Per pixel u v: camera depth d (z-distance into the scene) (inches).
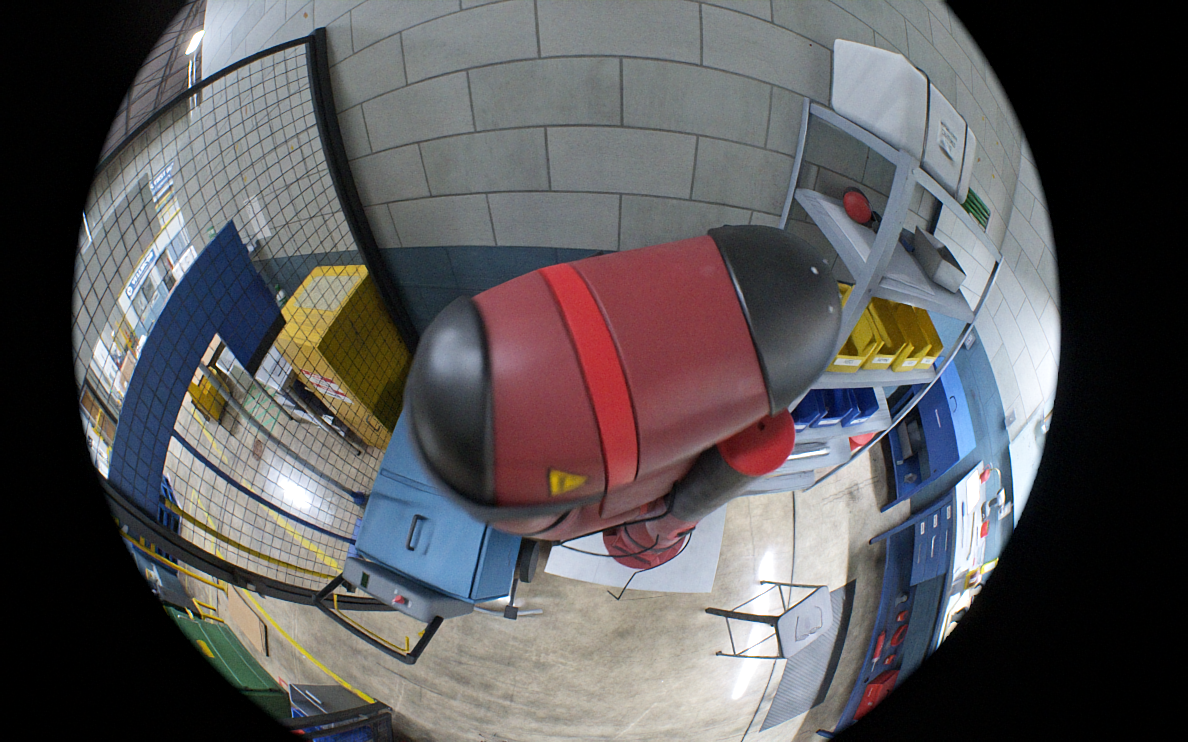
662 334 4.14
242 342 23.11
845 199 22.04
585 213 37.07
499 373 3.85
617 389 3.90
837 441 43.78
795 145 24.88
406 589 21.85
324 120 27.05
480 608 41.66
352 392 43.85
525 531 7.52
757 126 24.99
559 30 21.79
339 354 40.76
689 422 4.22
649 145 29.77
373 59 23.40
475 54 24.18
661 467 4.73
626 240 38.78
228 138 26.68
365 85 26.02
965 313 12.17
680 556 23.67
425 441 4.31
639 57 22.92
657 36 20.74
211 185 34.88
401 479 36.45
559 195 35.87
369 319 47.91
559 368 3.88
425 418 4.06
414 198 38.33
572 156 32.17
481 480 3.96
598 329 4.09
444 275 47.64
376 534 29.83
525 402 3.79
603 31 21.36
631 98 26.38
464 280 47.76
